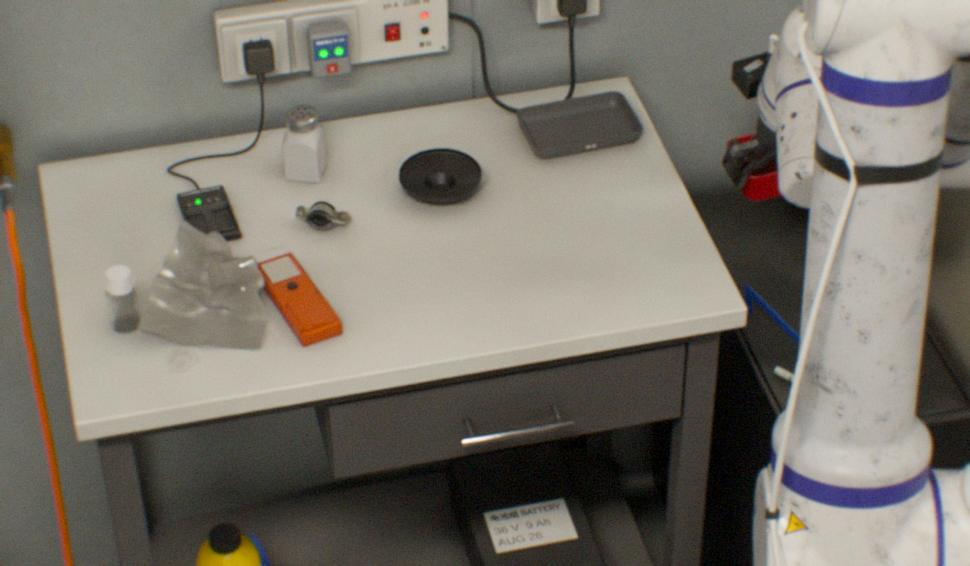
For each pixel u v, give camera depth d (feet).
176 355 8.129
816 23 6.121
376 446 8.454
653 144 9.118
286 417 10.486
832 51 6.206
